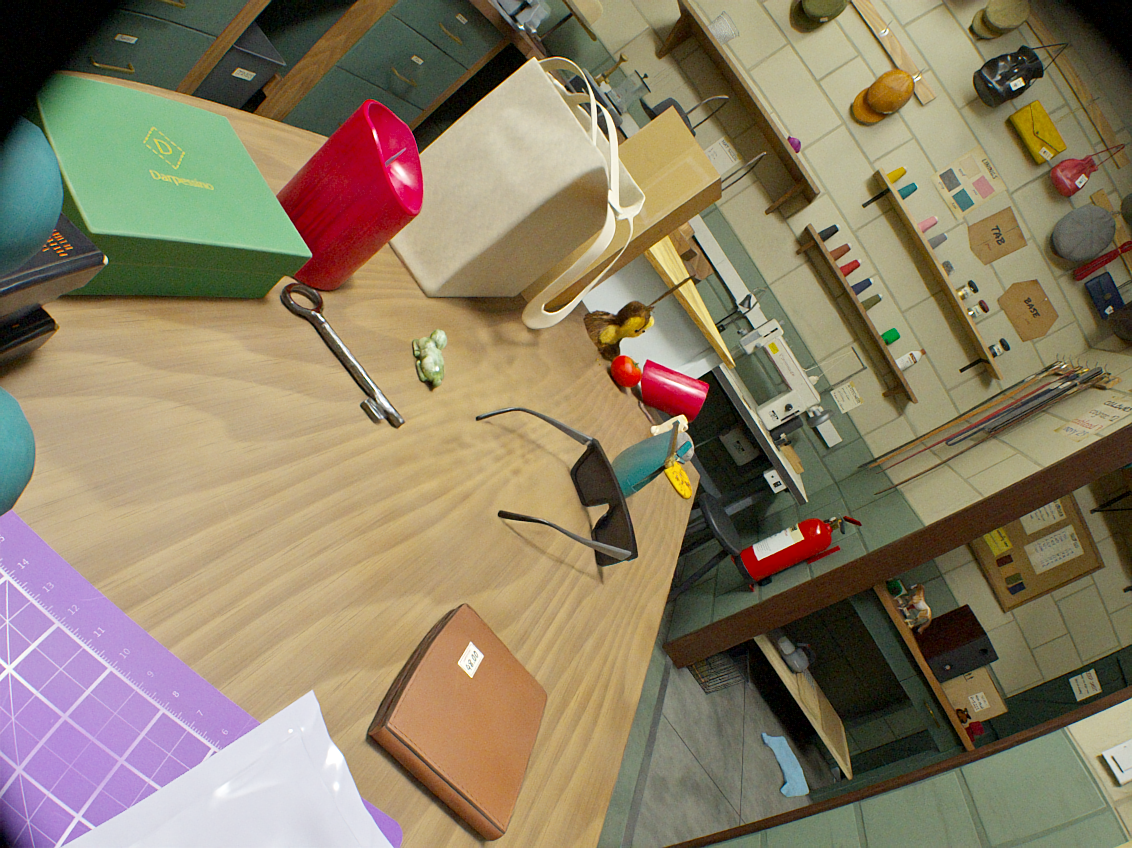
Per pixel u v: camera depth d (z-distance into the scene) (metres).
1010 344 2.638
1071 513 2.784
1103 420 1.941
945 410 2.805
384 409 0.426
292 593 0.294
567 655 0.470
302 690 0.271
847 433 2.953
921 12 2.281
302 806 0.228
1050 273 2.498
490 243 0.561
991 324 2.633
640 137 0.741
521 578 0.473
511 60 2.752
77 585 0.208
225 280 0.340
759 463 2.830
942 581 3.069
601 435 0.816
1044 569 2.900
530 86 0.511
